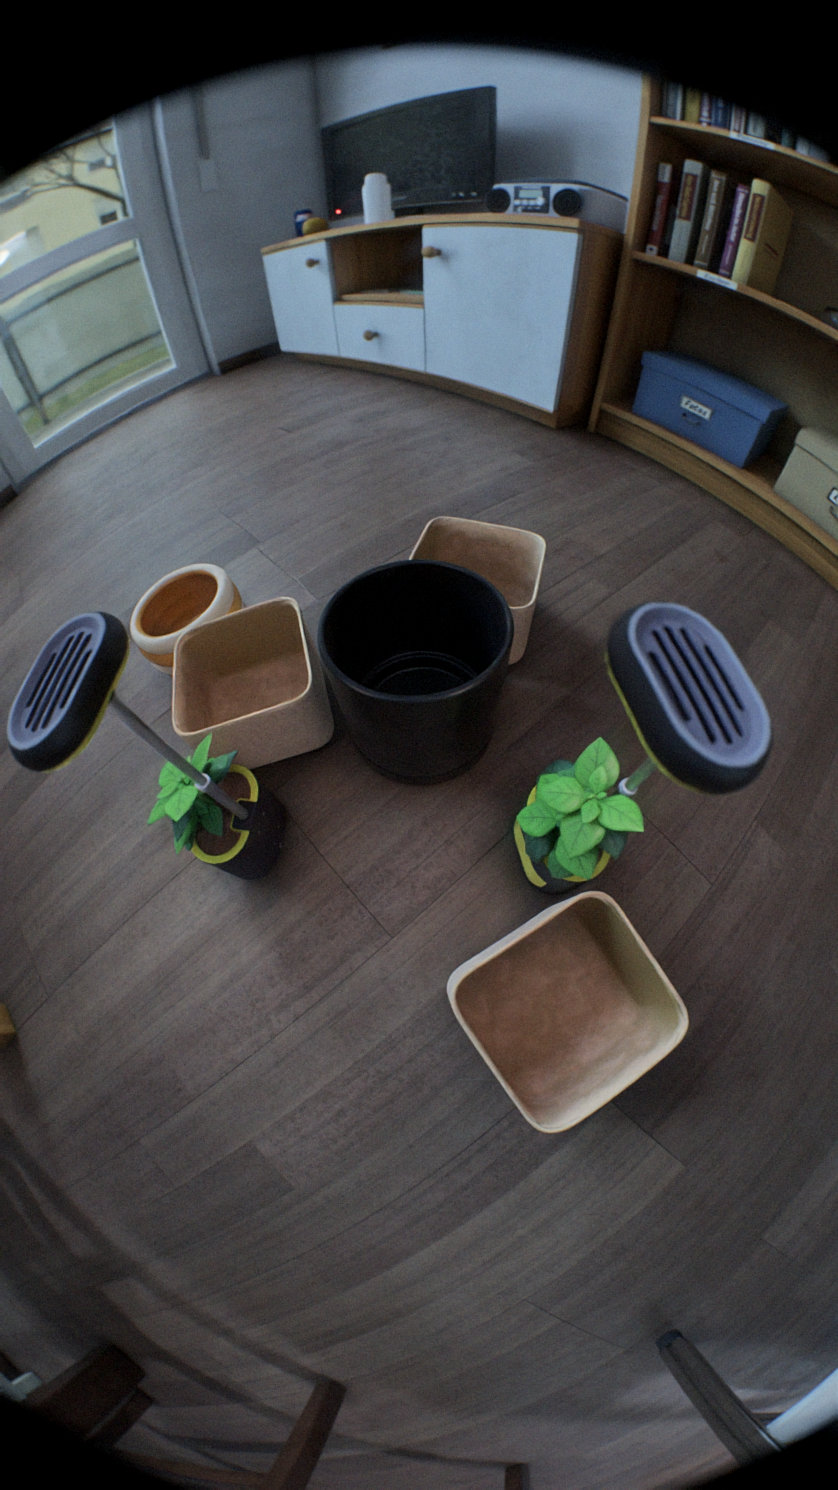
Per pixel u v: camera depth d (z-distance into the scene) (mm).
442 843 413
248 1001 356
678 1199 268
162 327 807
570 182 229
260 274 789
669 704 142
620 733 456
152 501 683
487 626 371
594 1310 216
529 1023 344
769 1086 306
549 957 366
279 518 615
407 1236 268
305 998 359
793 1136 277
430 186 373
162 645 398
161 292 666
